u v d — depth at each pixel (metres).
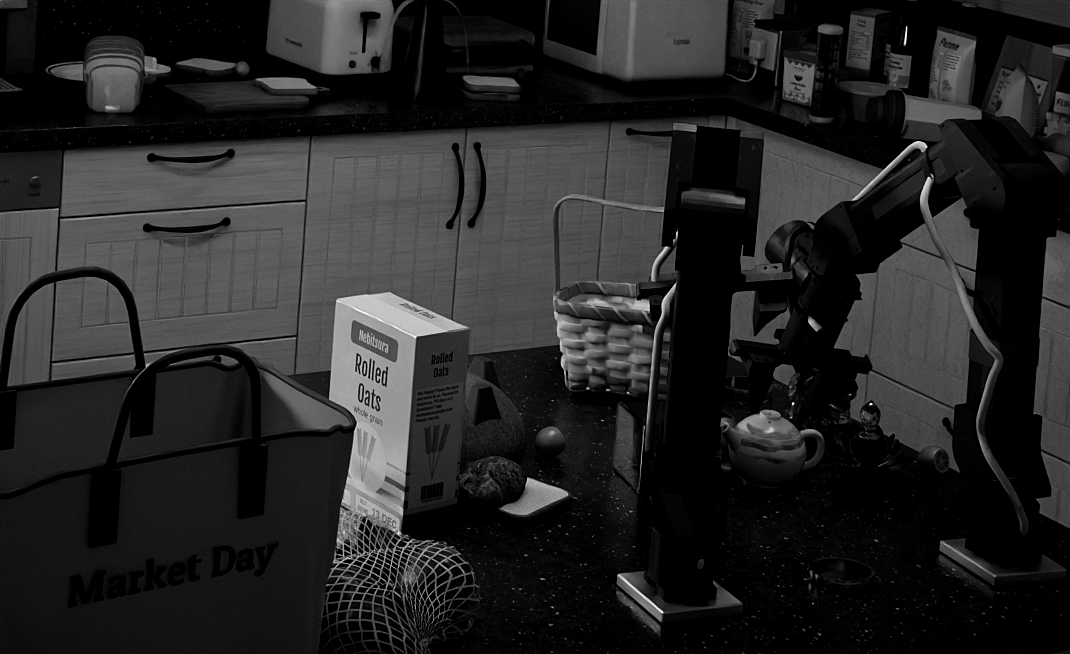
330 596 1.925
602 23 4.755
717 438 2.083
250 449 1.763
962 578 2.235
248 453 1.762
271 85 4.278
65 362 4.024
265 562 1.792
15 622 1.675
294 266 4.230
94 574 1.706
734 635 2.056
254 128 4.112
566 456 2.474
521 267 4.502
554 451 2.455
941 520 2.383
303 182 4.209
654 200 4.647
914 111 4.332
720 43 4.791
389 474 2.214
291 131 4.153
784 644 2.047
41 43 4.516
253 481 1.770
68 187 3.965
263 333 4.221
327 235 4.256
